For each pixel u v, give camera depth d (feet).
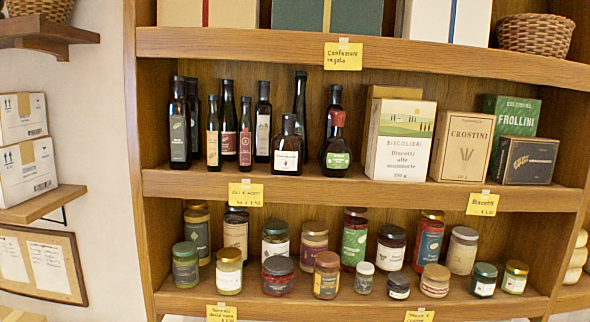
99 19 2.620
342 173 2.317
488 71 1.987
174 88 2.189
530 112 2.557
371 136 2.364
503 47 2.347
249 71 2.721
